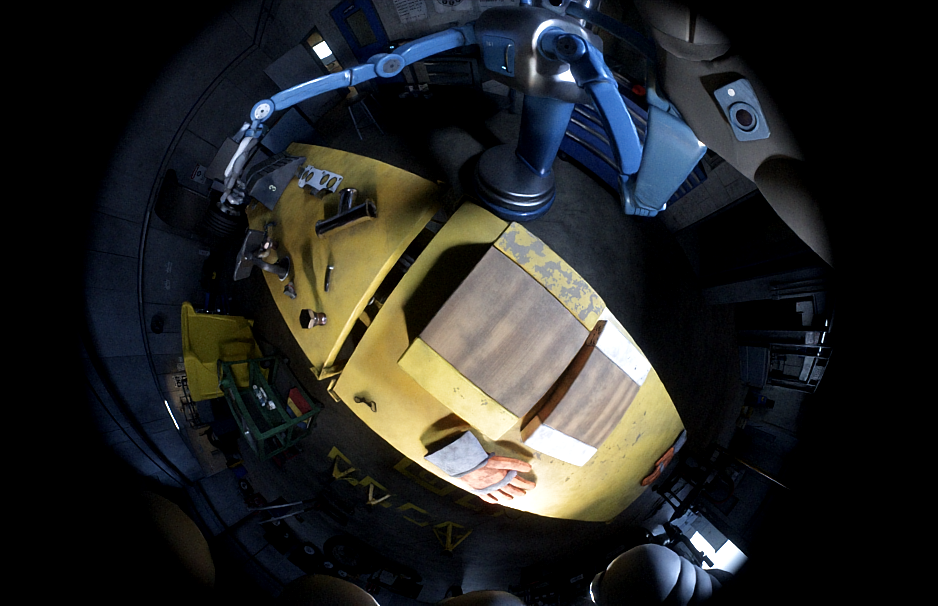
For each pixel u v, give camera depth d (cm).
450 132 137.9
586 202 117.7
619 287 111.1
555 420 25.2
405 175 35.7
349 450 133.3
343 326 35.4
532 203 103.2
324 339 36.0
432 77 76.8
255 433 53.2
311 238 38.5
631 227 110.0
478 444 28.9
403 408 32.8
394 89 149.1
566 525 90.5
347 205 32.9
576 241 118.2
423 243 78.2
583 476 25.8
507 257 24.1
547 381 22.3
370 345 34.3
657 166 8.4
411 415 32.5
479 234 32.7
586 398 24.7
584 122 63.7
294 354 146.7
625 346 24.0
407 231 34.6
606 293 112.9
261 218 46.1
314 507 102.7
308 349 36.7
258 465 178.3
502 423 22.7
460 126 137.2
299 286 38.1
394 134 147.4
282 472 155.0
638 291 107.5
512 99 109.0
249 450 184.2
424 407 32.3
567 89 25.5
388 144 146.7
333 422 136.7
